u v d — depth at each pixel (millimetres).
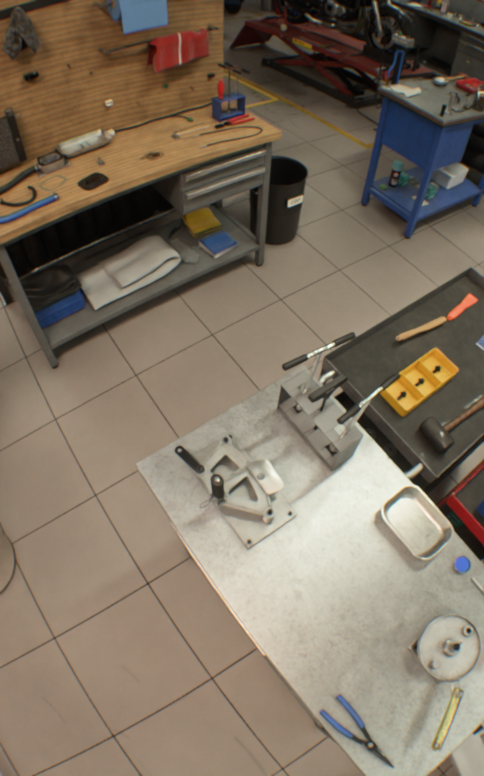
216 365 2317
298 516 996
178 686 1498
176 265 2420
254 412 1140
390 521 978
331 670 810
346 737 730
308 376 1009
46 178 1758
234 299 2569
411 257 2837
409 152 2543
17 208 1639
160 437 2086
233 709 1456
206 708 1454
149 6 1482
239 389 2242
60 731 1355
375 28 3575
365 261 2789
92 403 2172
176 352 2354
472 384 1309
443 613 871
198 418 2147
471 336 1415
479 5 4018
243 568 929
